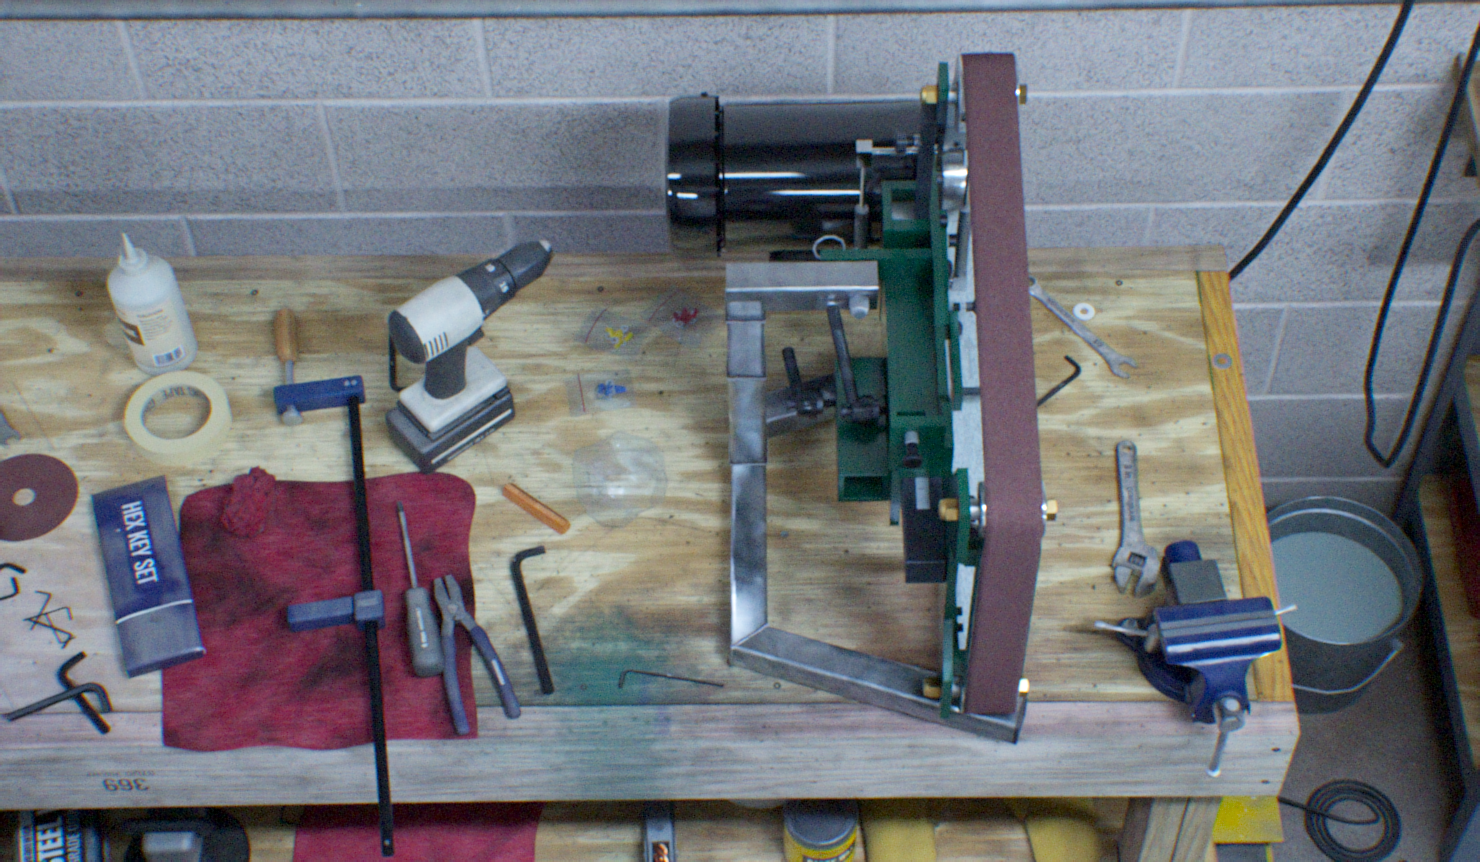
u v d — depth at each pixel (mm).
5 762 2500
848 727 2466
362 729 2473
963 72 2328
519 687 2499
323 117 2913
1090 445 2664
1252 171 2989
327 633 2540
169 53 2822
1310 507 3442
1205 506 2615
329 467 2664
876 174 2545
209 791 2556
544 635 2535
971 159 2284
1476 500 3158
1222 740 2418
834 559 2583
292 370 2721
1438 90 2875
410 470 2660
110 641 2541
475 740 2469
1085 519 2608
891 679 2452
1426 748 3457
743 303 2445
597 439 2680
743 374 2484
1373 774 3435
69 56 2827
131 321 2657
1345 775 3434
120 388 2731
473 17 2730
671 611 2549
